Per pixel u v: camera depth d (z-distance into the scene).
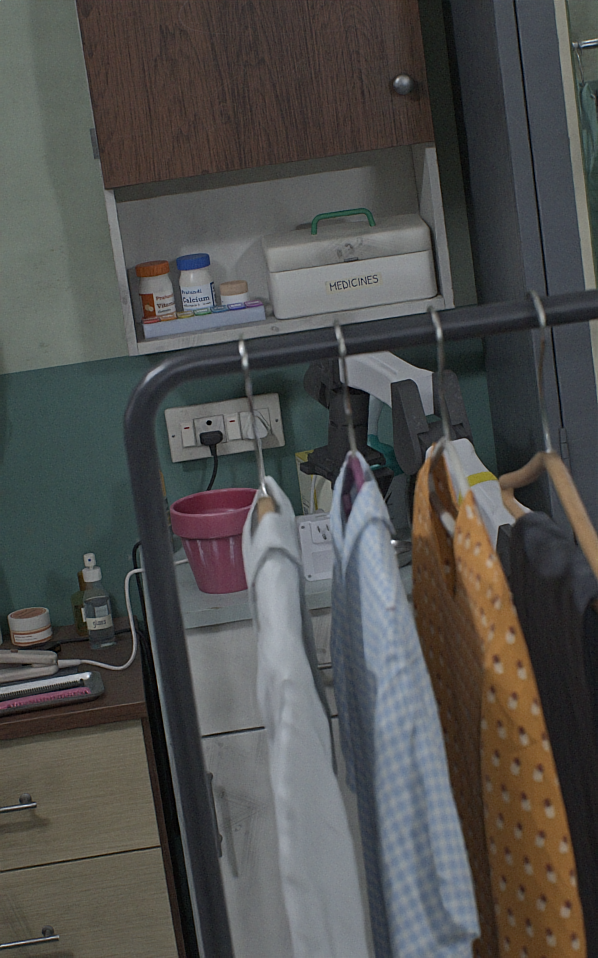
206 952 2.161
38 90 3.978
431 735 1.907
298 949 1.910
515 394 3.824
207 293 4.003
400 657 1.901
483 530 1.980
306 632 2.235
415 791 1.921
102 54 3.774
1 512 4.125
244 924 3.844
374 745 1.925
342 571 2.247
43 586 4.159
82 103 3.988
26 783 3.765
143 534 2.072
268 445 4.103
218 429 4.089
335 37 3.797
